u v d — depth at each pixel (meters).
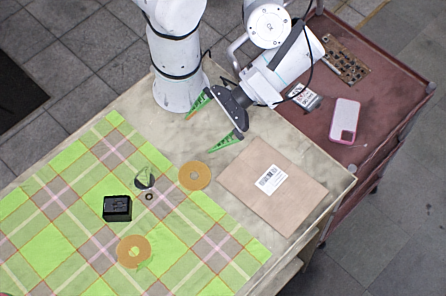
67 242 1.312
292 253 1.702
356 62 1.716
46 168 1.401
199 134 1.440
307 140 1.427
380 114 1.633
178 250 1.298
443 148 2.439
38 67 2.674
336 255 2.228
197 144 1.427
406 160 2.416
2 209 1.353
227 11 2.814
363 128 1.612
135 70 2.657
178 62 1.299
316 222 1.328
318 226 1.726
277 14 1.197
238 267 1.278
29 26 2.790
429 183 2.364
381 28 2.749
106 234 1.319
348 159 1.567
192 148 1.422
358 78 1.687
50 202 1.359
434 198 2.333
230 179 1.376
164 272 1.275
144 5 1.156
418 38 2.717
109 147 1.426
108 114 1.471
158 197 1.360
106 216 1.290
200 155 1.413
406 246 2.240
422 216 2.297
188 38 1.238
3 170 2.425
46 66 2.676
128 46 2.723
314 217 1.331
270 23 1.202
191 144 1.427
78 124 2.525
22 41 2.747
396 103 1.649
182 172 1.386
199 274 1.272
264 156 1.404
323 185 1.369
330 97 1.663
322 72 1.704
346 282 2.177
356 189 1.836
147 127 1.453
